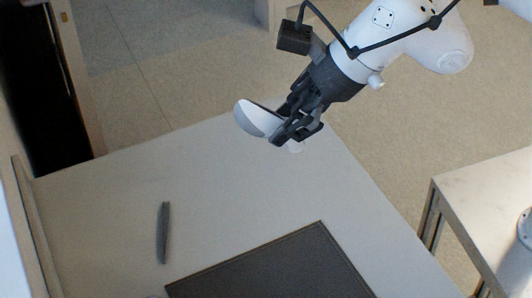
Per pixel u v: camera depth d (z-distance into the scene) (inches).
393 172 94.82
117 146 100.24
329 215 45.92
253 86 109.55
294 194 47.43
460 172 54.16
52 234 45.16
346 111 104.52
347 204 46.59
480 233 49.45
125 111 105.96
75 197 47.65
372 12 32.04
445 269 82.20
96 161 50.28
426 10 31.19
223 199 47.27
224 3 127.66
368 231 44.77
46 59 102.44
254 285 41.72
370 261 42.95
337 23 121.84
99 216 46.32
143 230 45.36
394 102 105.72
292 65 113.25
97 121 65.84
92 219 46.13
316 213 46.09
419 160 96.34
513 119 101.92
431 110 104.08
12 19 95.56
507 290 45.50
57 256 43.76
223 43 118.33
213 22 123.14
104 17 125.62
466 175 53.88
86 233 45.21
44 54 101.70
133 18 125.00
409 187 92.62
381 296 40.92
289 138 36.87
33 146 92.85
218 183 48.40
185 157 50.39
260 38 119.10
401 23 31.13
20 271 24.57
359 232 44.74
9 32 96.67
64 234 45.16
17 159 46.31
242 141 51.48
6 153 44.38
